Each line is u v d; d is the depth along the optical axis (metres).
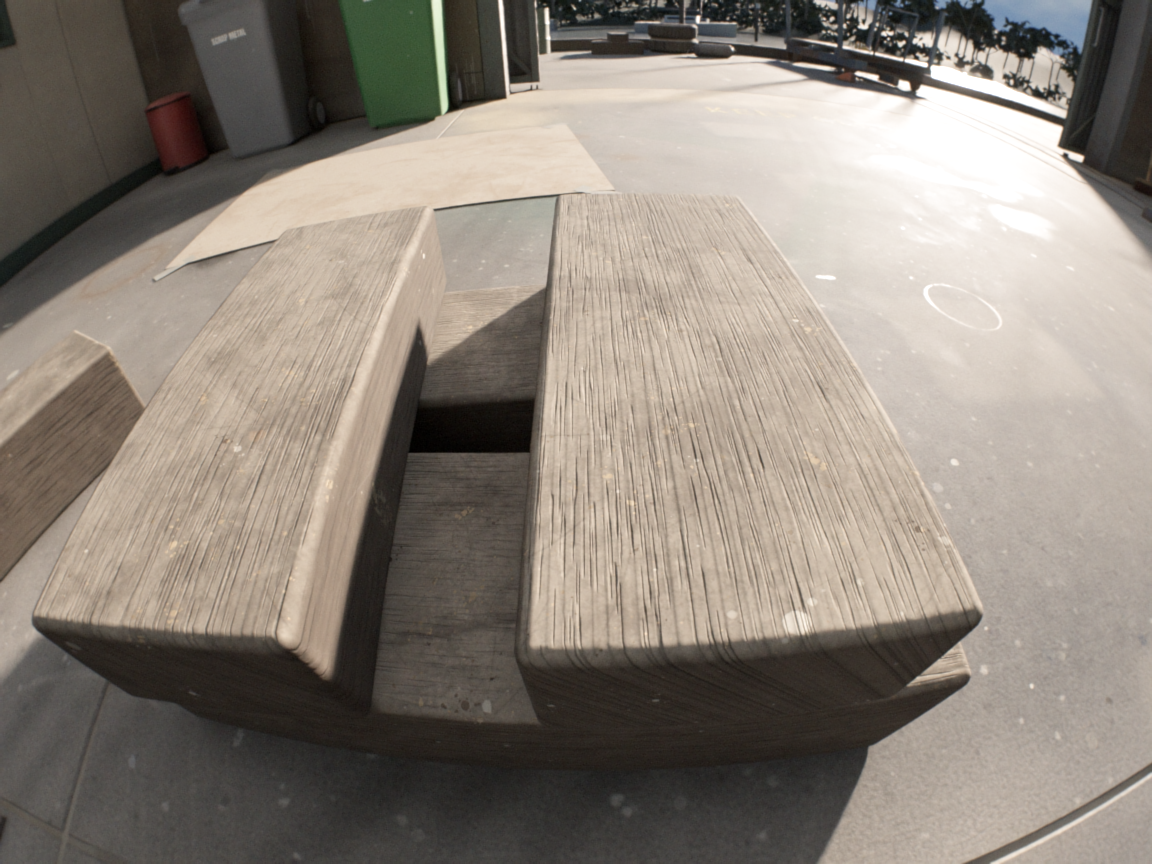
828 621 0.179
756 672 0.186
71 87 1.592
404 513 0.349
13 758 0.291
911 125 2.410
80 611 0.179
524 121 1.991
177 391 0.300
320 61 2.276
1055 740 0.308
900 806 0.303
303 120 2.247
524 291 0.563
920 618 0.175
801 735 0.284
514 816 0.327
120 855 0.259
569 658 0.177
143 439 0.266
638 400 0.273
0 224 1.372
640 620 0.185
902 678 0.212
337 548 0.238
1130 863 0.203
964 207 1.299
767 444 0.247
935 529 0.204
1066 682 0.343
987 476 0.537
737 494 0.225
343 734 0.309
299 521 0.221
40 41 1.289
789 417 0.260
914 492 0.220
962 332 0.769
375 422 0.313
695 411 0.265
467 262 0.963
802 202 1.202
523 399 0.439
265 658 0.181
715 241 0.418
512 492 0.361
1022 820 0.268
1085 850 0.229
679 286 0.360
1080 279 0.985
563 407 0.270
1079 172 2.313
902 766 0.326
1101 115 2.377
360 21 1.755
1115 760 0.274
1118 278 1.027
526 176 1.349
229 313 0.373
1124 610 0.379
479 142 1.713
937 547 0.197
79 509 0.540
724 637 0.178
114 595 0.187
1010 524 0.483
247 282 0.414
